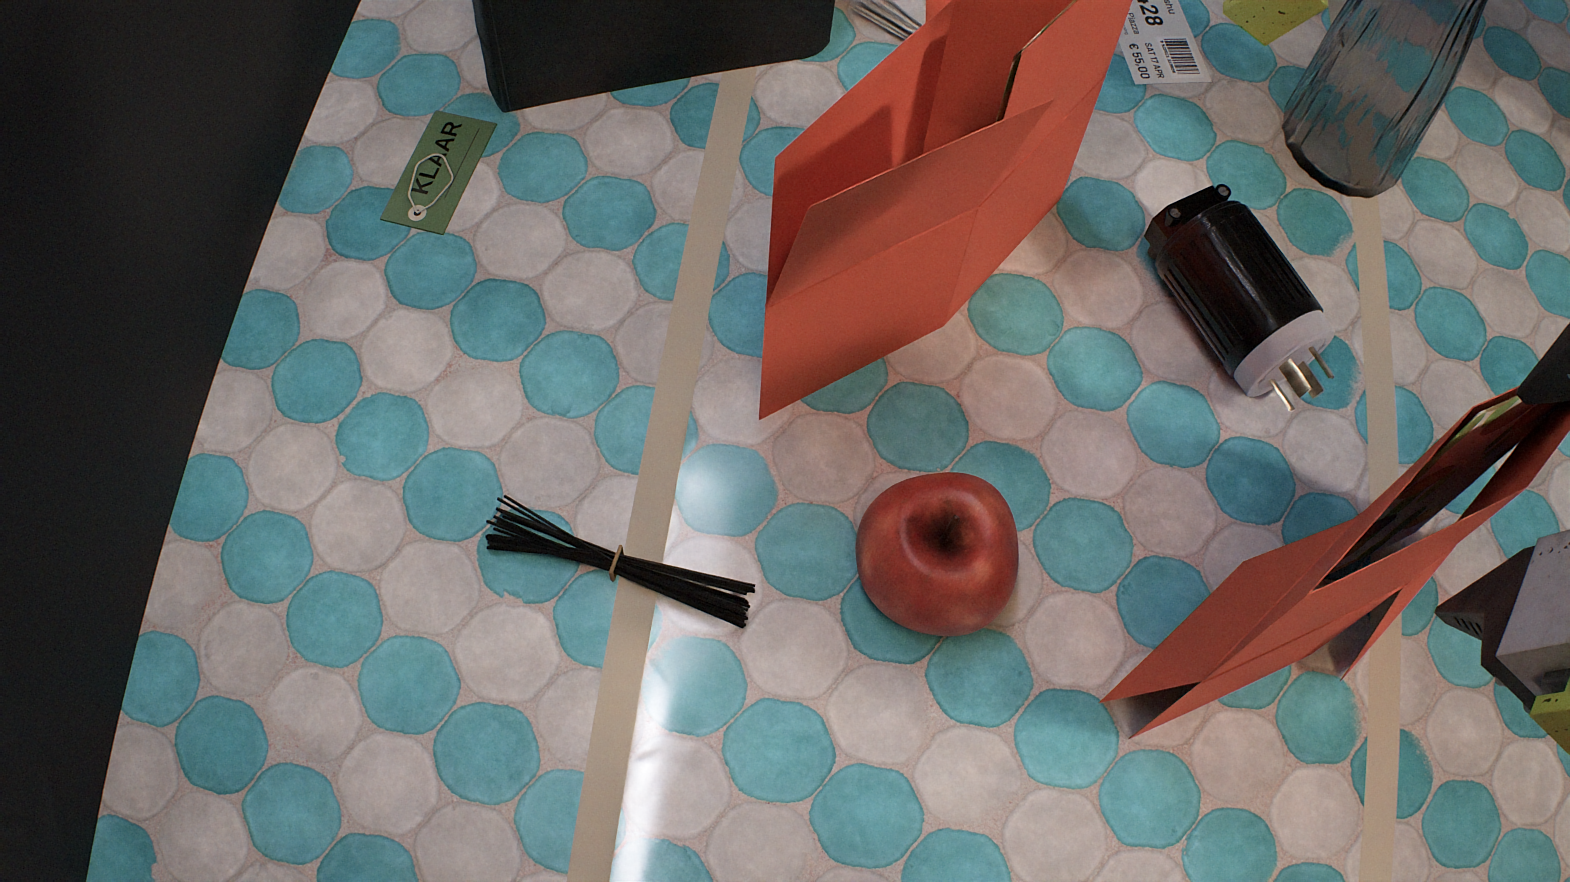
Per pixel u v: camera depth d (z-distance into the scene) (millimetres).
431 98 733
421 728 600
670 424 663
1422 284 722
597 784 595
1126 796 604
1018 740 612
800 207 522
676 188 716
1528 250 739
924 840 593
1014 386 681
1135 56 770
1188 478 667
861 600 635
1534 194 757
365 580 625
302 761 589
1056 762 609
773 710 613
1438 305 717
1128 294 706
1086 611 638
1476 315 717
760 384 674
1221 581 647
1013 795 603
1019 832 596
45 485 499
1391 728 621
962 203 572
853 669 622
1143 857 593
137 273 555
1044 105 492
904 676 622
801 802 597
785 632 627
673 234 704
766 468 657
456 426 657
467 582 627
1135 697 623
